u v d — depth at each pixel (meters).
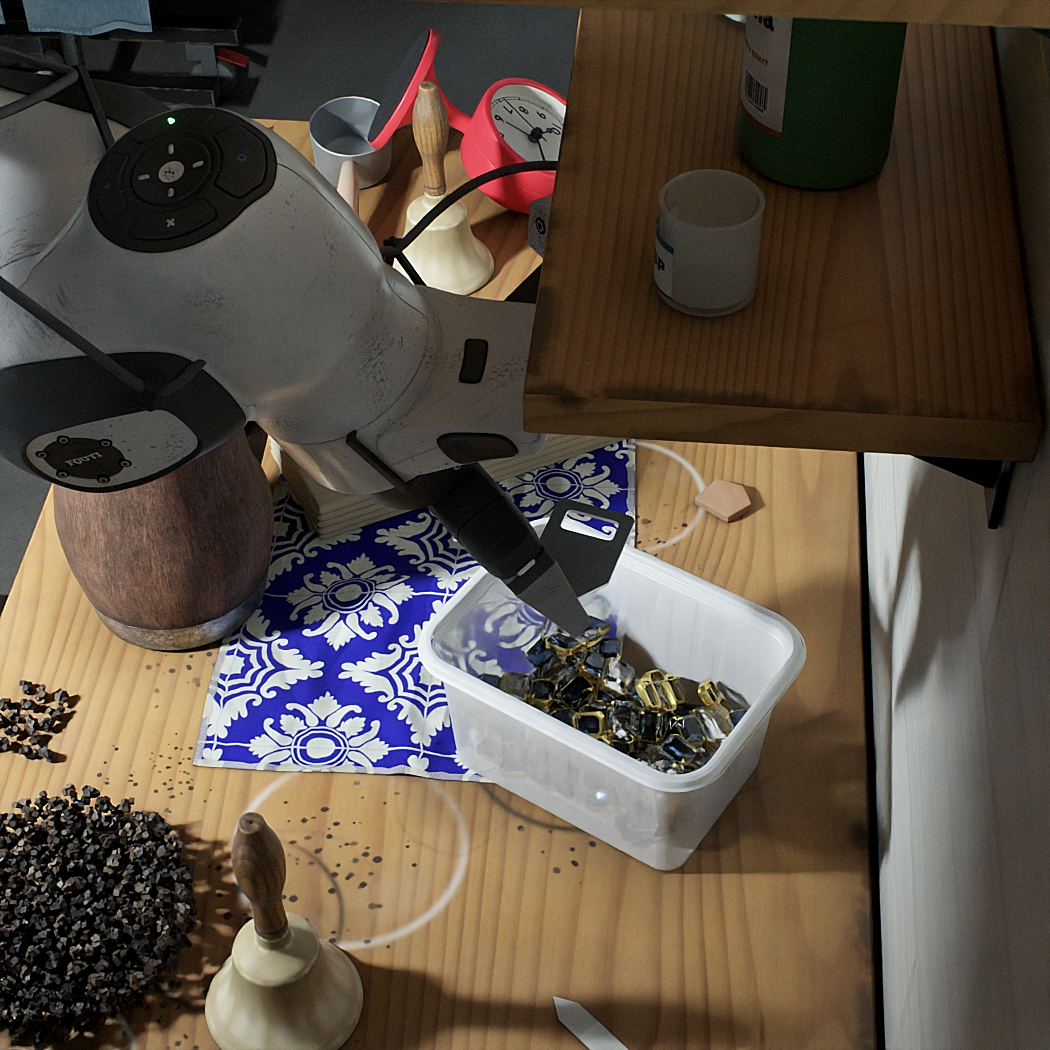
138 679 1.209
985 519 0.808
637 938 1.074
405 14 3.504
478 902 1.092
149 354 0.759
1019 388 0.694
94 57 3.410
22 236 0.796
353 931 1.079
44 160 0.813
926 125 0.811
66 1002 1.023
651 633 1.160
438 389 0.821
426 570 1.270
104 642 1.231
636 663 1.182
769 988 1.051
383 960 1.066
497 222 1.542
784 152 0.770
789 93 0.751
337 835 1.125
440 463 0.836
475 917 1.085
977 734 0.794
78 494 1.139
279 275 0.737
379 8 3.520
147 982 1.038
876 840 1.132
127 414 0.766
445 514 0.885
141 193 0.730
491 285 1.485
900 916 1.002
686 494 1.322
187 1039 1.032
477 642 1.140
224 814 1.136
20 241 0.795
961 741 0.835
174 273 0.724
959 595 0.868
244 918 1.085
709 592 1.117
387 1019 1.040
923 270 0.742
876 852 1.128
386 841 1.121
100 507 1.136
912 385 0.695
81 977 1.052
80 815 1.109
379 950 1.070
